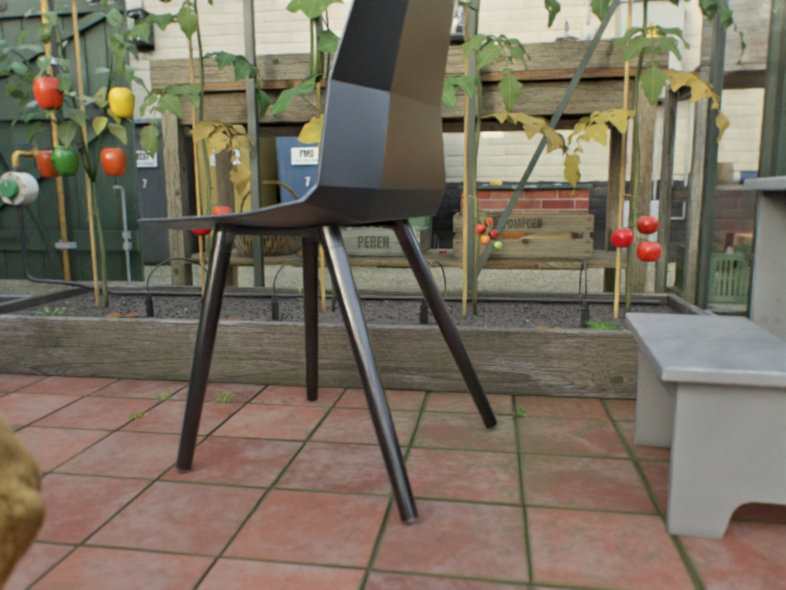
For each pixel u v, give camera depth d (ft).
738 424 2.828
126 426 4.427
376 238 8.062
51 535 3.009
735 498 2.879
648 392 3.946
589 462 3.772
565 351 4.916
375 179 3.136
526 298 6.665
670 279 11.581
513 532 3.000
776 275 3.684
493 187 12.934
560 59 6.924
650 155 6.959
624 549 2.854
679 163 13.962
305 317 4.641
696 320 3.775
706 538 2.935
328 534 2.996
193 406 3.620
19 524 1.477
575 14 13.831
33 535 1.547
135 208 10.301
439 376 5.106
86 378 5.593
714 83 6.424
